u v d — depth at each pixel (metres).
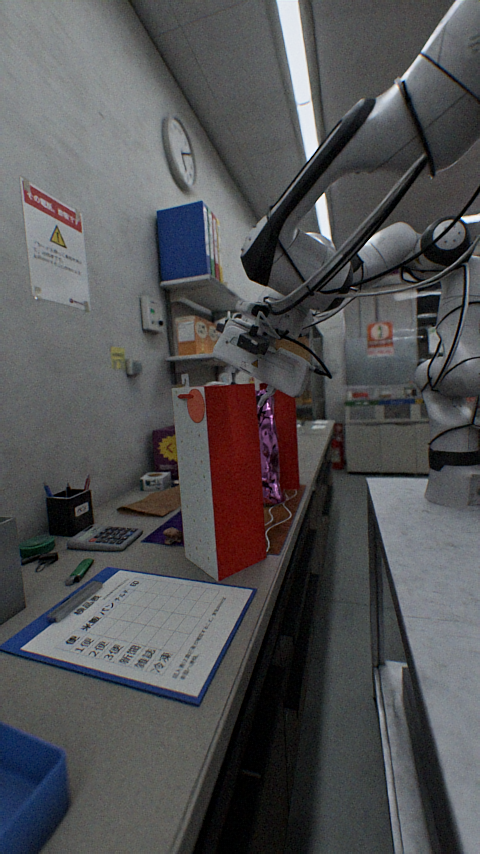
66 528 0.863
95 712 0.384
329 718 1.150
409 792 0.810
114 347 1.186
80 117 1.071
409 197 2.951
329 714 1.163
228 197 2.423
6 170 0.830
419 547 0.674
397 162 0.398
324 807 0.911
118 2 1.276
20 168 0.866
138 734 0.357
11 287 0.833
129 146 1.313
